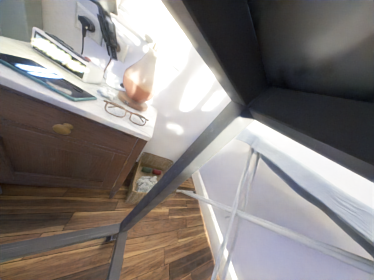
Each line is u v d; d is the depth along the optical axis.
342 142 0.058
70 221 0.425
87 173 0.395
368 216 0.195
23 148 0.275
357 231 0.195
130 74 0.328
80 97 0.239
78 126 0.263
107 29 0.278
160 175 0.931
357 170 0.062
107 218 0.503
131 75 0.329
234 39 0.070
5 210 0.353
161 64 0.480
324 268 0.388
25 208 0.381
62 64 0.280
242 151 0.860
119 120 0.285
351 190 0.406
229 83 0.096
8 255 0.227
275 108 0.093
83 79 0.302
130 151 0.362
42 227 0.375
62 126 0.234
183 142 0.870
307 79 0.074
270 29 0.064
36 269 0.317
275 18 0.058
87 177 0.410
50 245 0.267
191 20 0.060
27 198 0.399
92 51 0.402
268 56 0.081
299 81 0.080
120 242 0.350
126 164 0.400
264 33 0.069
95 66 0.315
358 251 0.352
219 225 0.769
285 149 0.630
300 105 0.080
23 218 0.364
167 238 0.607
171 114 0.666
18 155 0.284
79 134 0.278
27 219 0.367
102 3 0.258
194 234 0.734
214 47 0.069
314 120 0.070
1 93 0.191
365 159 0.051
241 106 0.123
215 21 0.061
